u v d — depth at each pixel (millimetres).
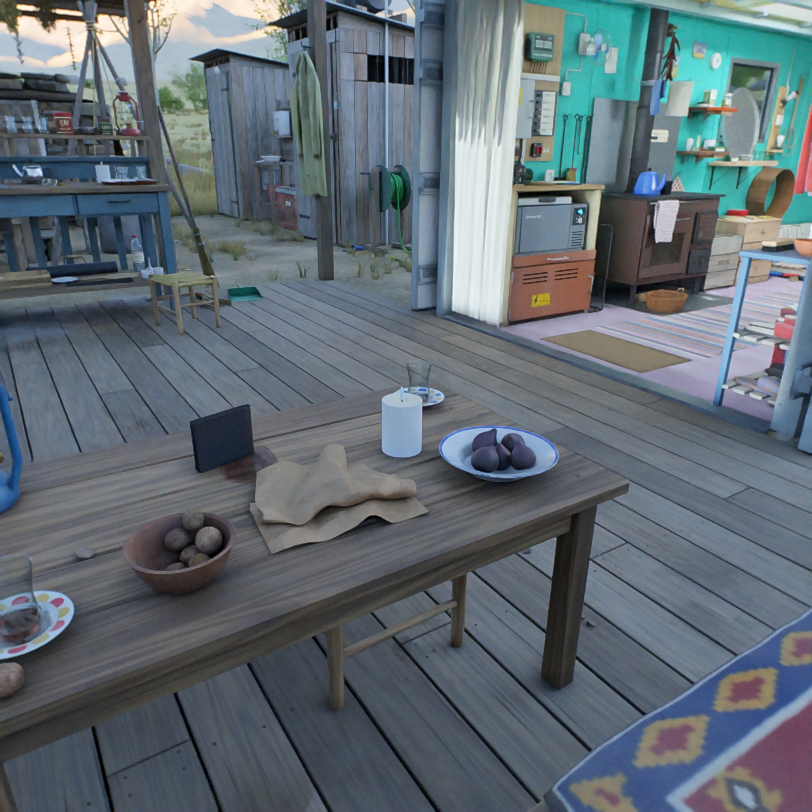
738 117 5132
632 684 1278
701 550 1712
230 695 1243
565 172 4346
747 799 554
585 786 571
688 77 4691
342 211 6770
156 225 4379
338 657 1164
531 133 4037
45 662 706
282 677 1287
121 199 3689
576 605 1195
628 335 3717
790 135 5555
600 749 607
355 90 6381
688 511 1898
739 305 2525
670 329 3852
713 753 592
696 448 2301
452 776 1086
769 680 677
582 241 4054
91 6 5225
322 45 4566
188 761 1108
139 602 801
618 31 4200
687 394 2817
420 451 1210
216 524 874
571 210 3922
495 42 3308
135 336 3592
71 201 3572
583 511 1109
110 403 2652
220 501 1032
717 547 1726
